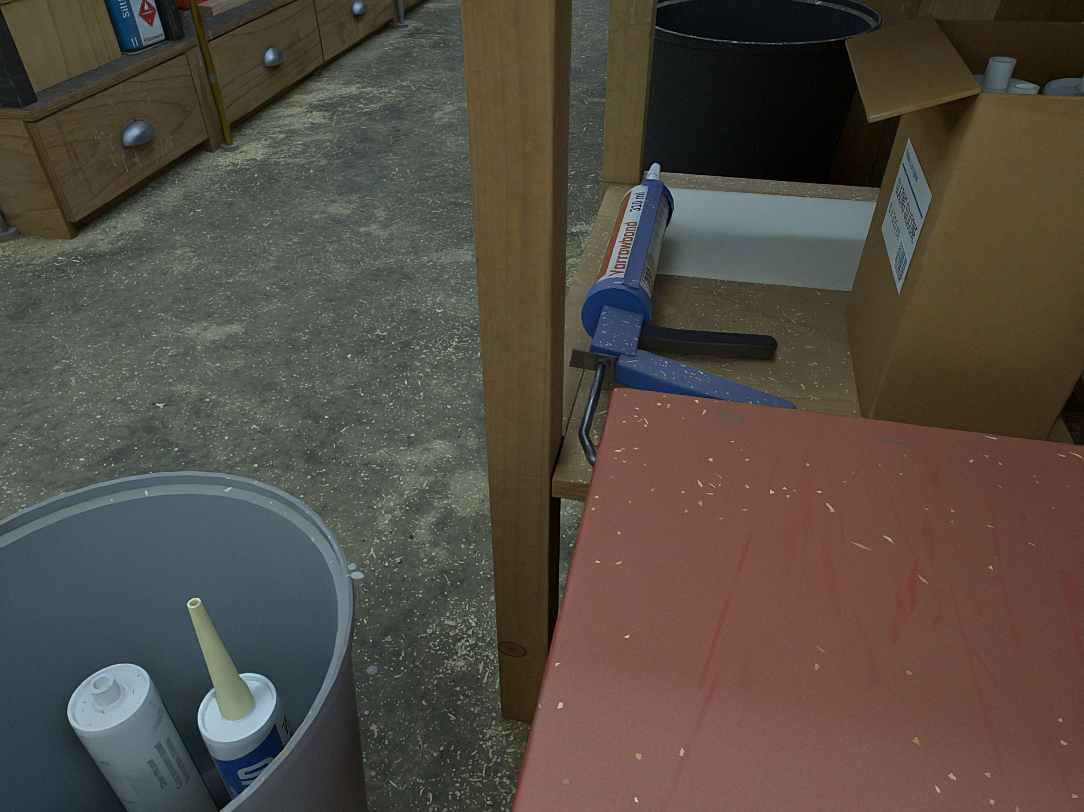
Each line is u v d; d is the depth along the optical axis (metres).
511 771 0.706
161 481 0.544
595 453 0.510
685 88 1.029
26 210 1.501
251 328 1.278
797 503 0.341
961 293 0.497
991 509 0.338
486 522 0.941
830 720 0.263
